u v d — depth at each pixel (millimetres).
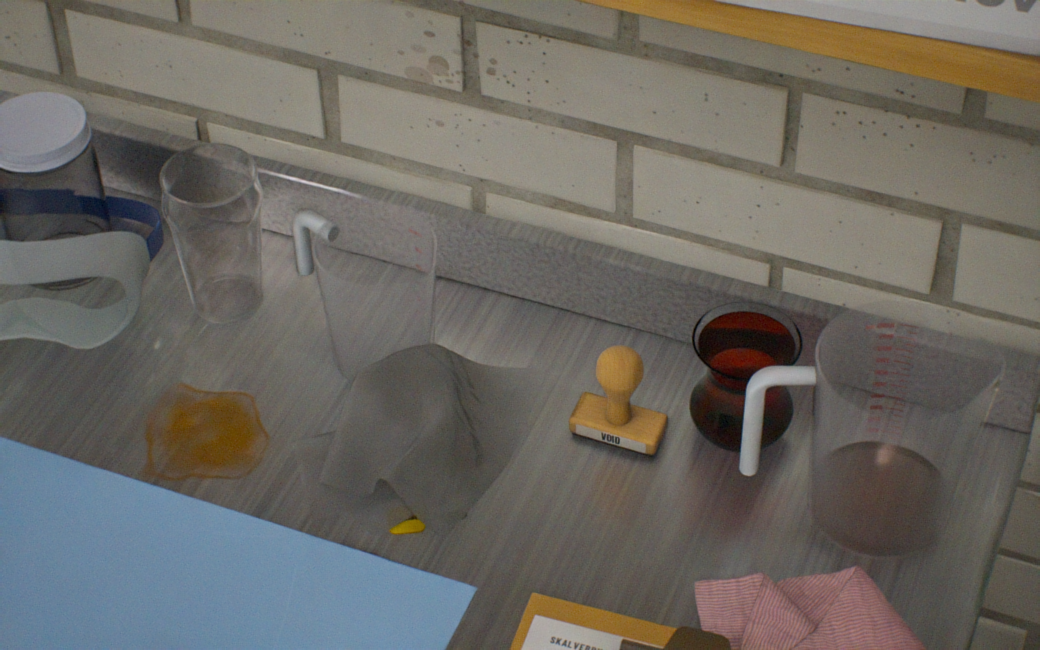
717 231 1347
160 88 1471
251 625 1220
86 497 1298
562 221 1400
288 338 1406
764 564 1251
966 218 1264
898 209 1281
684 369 1378
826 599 1226
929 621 1216
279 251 1474
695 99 1281
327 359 1390
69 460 1322
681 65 1271
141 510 1289
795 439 1328
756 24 911
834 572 1241
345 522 1281
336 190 1433
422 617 1222
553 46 1299
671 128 1304
